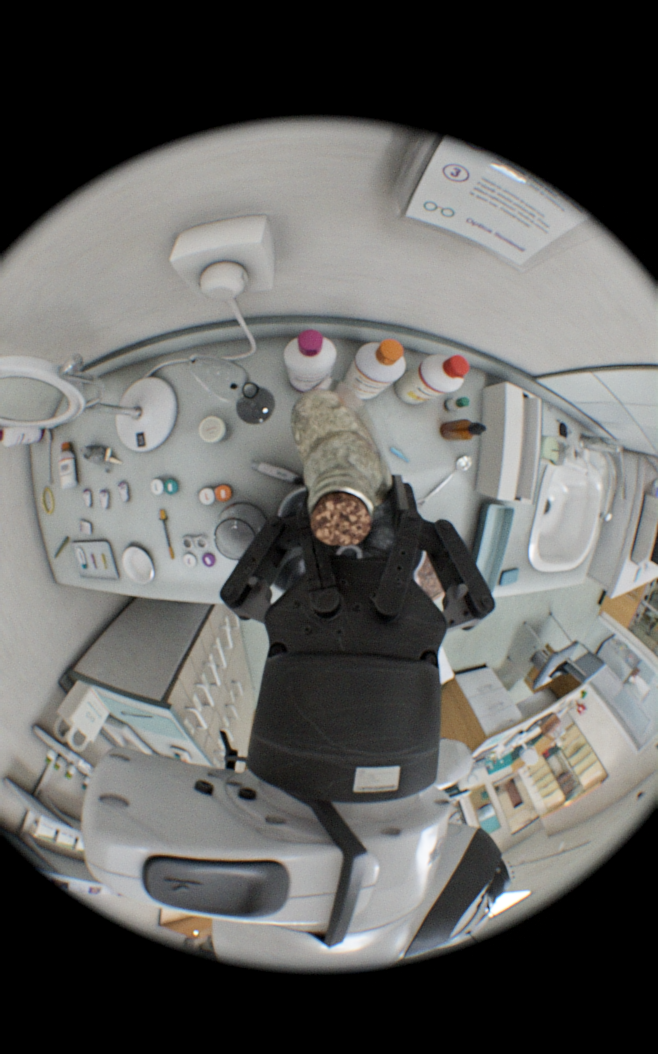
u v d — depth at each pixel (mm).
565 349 159
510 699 1314
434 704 65
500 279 103
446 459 424
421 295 187
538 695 1564
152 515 440
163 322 228
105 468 394
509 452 346
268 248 103
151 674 578
